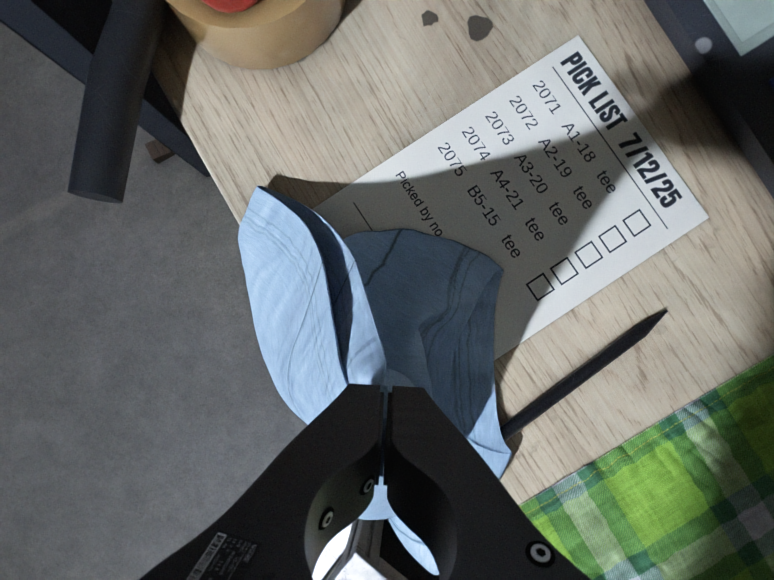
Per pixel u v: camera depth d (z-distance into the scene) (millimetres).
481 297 333
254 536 101
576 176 337
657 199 335
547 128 340
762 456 324
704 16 317
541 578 97
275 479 114
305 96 347
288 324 302
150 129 966
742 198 335
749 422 326
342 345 203
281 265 318
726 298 331
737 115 319
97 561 1220
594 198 336
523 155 339
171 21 353
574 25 345
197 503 1222
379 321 319
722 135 338
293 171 344
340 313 230
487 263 330
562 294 333
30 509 1232
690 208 334
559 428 329
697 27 318
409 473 122
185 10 301
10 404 1248
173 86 350
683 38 325
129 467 1232
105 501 1228
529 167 338
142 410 1239
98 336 1253
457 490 114
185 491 1225
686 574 321
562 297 333
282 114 347
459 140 341
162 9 325
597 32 344
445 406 329
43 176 1281
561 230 335
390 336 310
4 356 1256
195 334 1247
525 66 344
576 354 332
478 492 114
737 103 316
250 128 347
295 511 107
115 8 313
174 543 1218
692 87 340
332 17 336
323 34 339
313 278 268
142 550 1219
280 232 320
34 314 1260
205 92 349
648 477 325
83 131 308
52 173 1281
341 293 243
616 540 323
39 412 1245
